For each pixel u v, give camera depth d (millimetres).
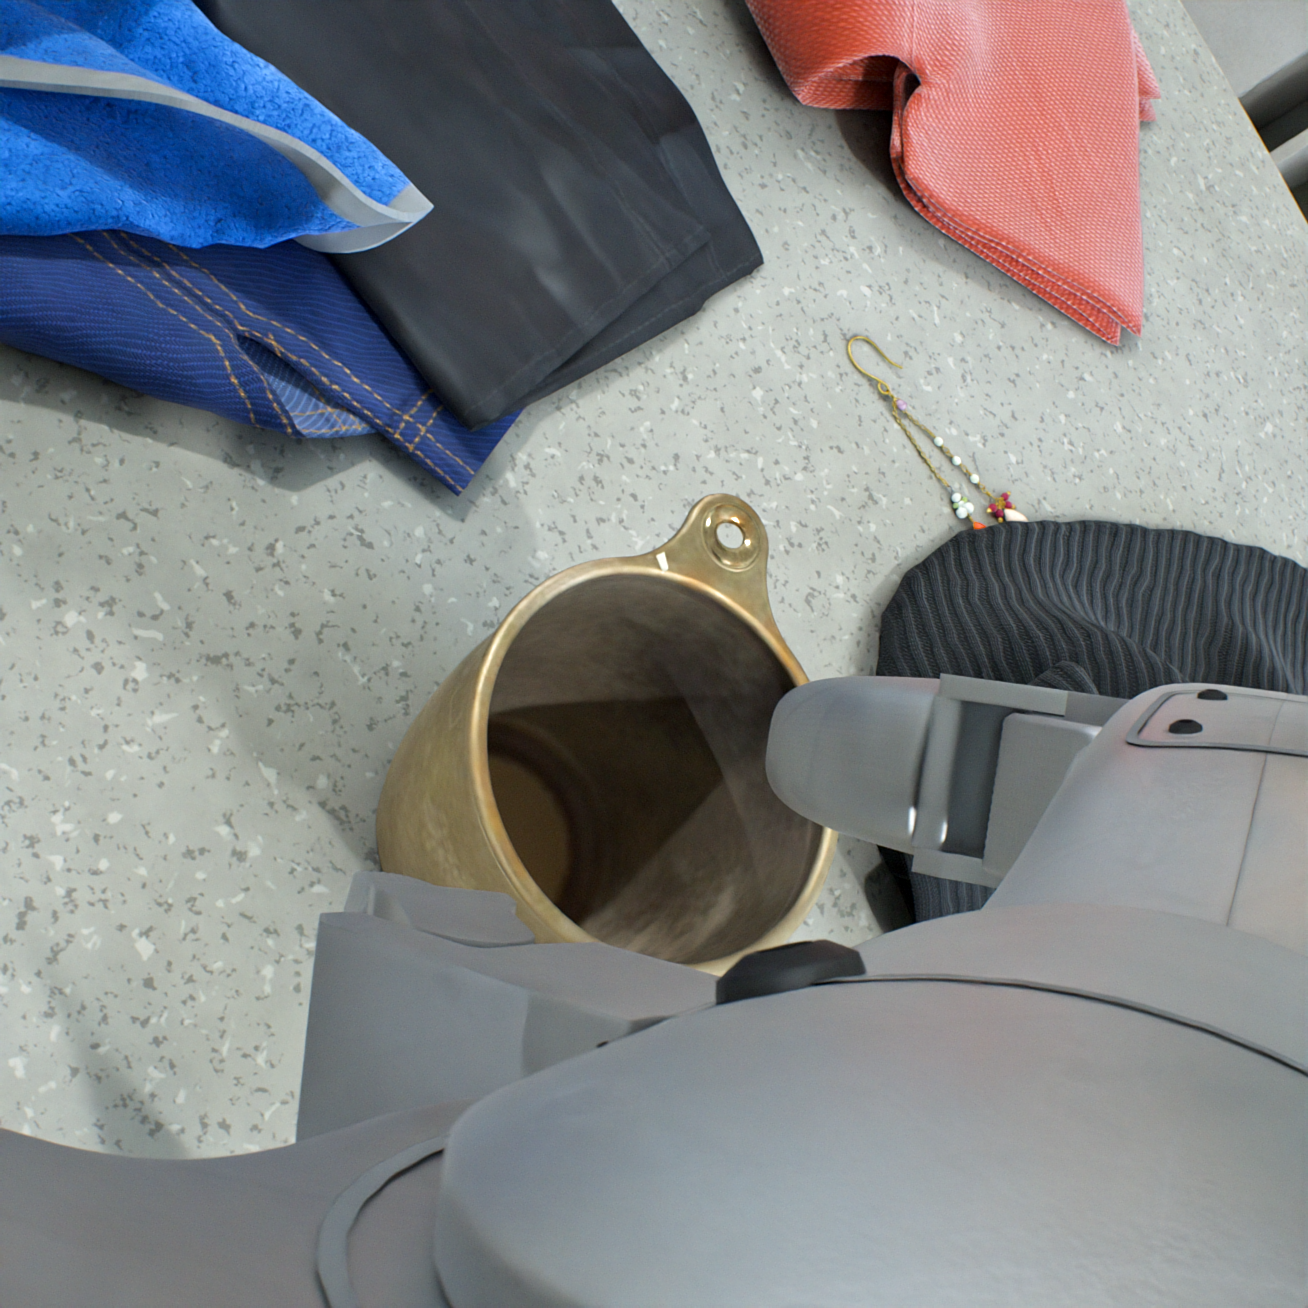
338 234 342
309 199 323
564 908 342
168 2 327
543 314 377
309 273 347
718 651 314
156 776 303
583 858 348
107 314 308
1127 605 468
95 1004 283
